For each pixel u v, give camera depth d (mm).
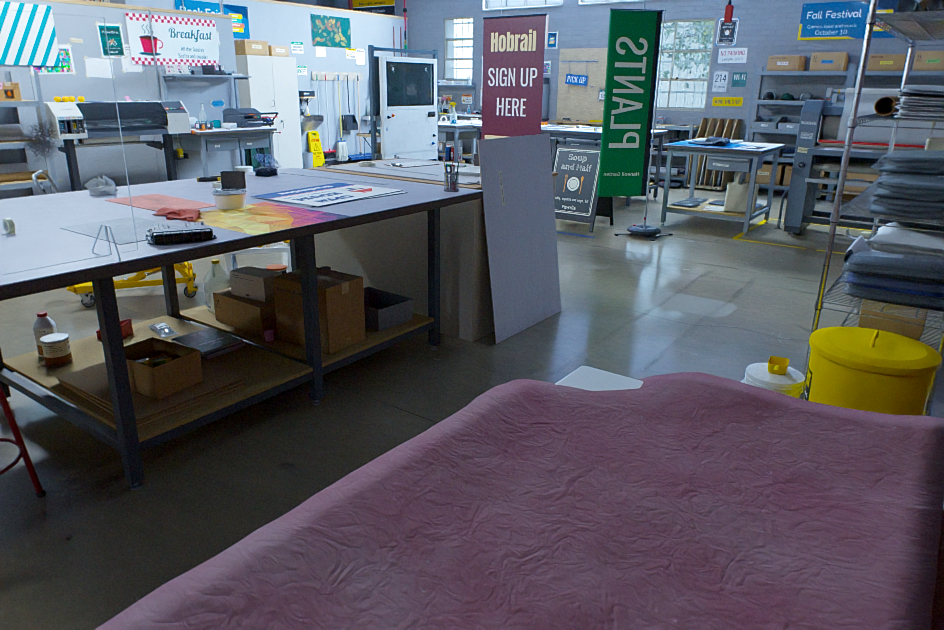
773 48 9561
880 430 1382
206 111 8307
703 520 1144
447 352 3836
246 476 2606
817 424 1435
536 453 1337
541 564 1035
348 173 4257
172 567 2114
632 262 5850
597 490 1227
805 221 6928
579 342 4012
